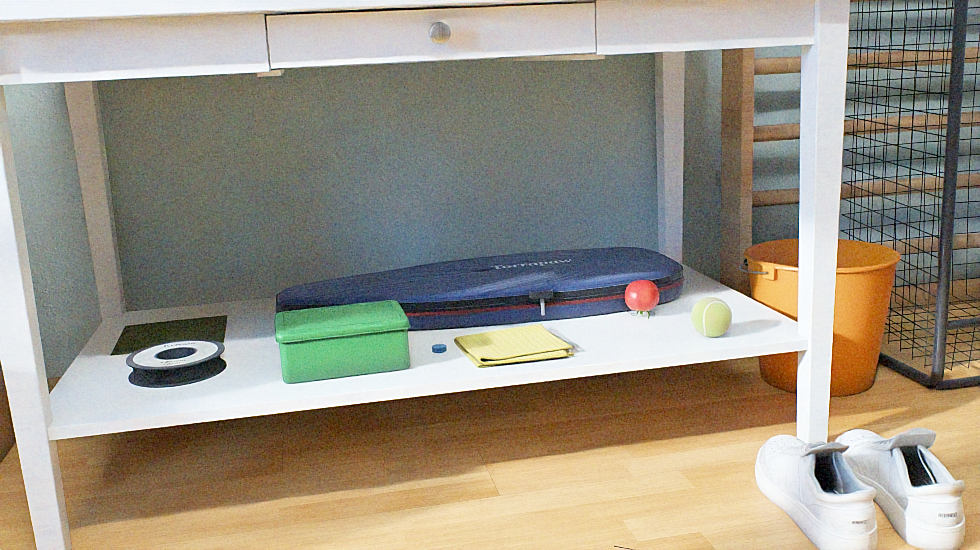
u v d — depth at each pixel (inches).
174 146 73.79
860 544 47.23
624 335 60.98
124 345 64.12
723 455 60.67
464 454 62.76
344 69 75.26
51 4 43.86
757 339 58.82
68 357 75.51
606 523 52.71
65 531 51.55
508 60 70.58
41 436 49.52
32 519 50.40
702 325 58.72
